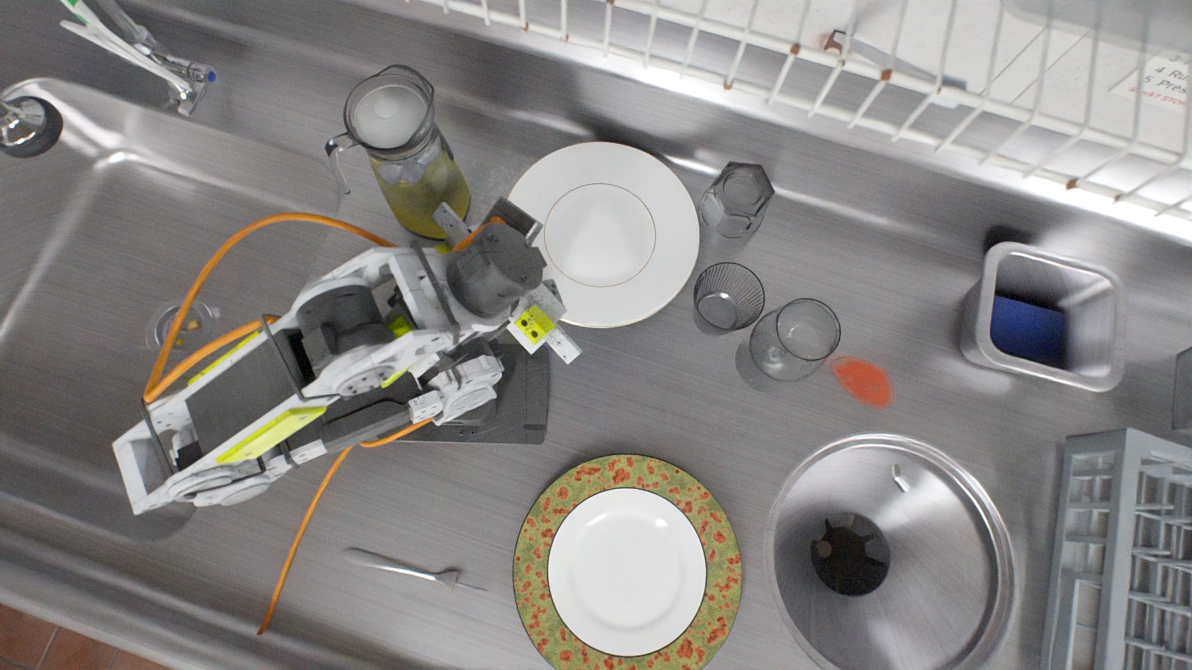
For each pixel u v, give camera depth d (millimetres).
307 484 815
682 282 870
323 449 638
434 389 669
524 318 616
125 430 1039
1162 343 883
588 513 798
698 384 857
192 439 585
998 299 859
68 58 973
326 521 803
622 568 788
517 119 956
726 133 850
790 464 832
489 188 927
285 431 513
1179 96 654
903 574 902
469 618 777
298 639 767
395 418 646
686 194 904
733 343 873
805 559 906
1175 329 889
